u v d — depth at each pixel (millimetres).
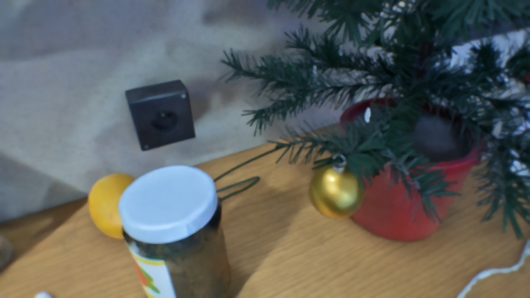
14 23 401
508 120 299
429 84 377
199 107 560
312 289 396
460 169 363
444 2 203
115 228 436
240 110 598
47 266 433
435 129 428
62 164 504
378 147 275
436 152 391
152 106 475
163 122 510
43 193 512
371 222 446
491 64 443
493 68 457
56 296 397
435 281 400
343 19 246
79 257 443
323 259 430
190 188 318
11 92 432
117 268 427
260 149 639
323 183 257
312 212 499
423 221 419
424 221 419
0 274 425
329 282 402
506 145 282
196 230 295
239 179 567
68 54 441
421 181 262
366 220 451
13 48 412
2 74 419
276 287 399
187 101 495
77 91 466
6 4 390
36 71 434
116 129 515
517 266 409
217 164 604
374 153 280
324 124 705
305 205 511
